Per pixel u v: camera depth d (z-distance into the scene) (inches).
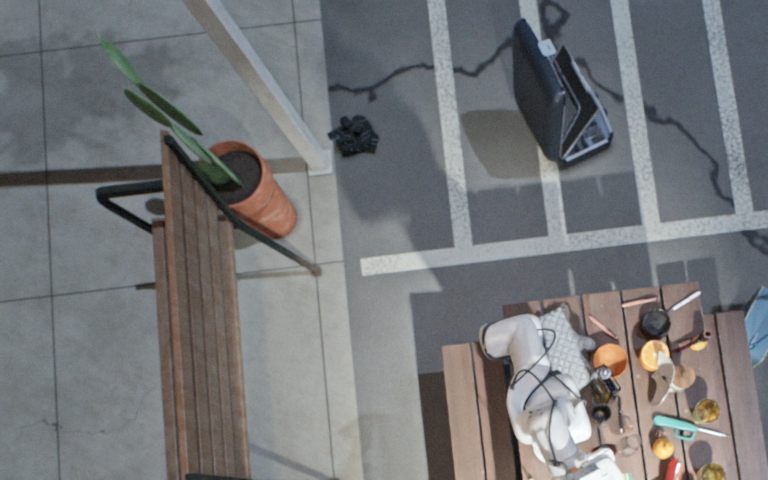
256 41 85.60
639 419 51.72
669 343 52.41
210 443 53.82
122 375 80.97
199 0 54.70
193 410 50.98
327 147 84.05
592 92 81.78
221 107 84.65
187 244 53.52
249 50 62.60
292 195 83.38
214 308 58.56
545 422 28.28
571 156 80.90
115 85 85.00
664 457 49.67
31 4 86.21
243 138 84.20
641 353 49.40
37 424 80.35
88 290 82.12
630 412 51.72
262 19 85.93
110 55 54.56
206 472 52.27
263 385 80.81
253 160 73.10
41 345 81.39
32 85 85.02
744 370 63.67
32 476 79.68
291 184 83.53
